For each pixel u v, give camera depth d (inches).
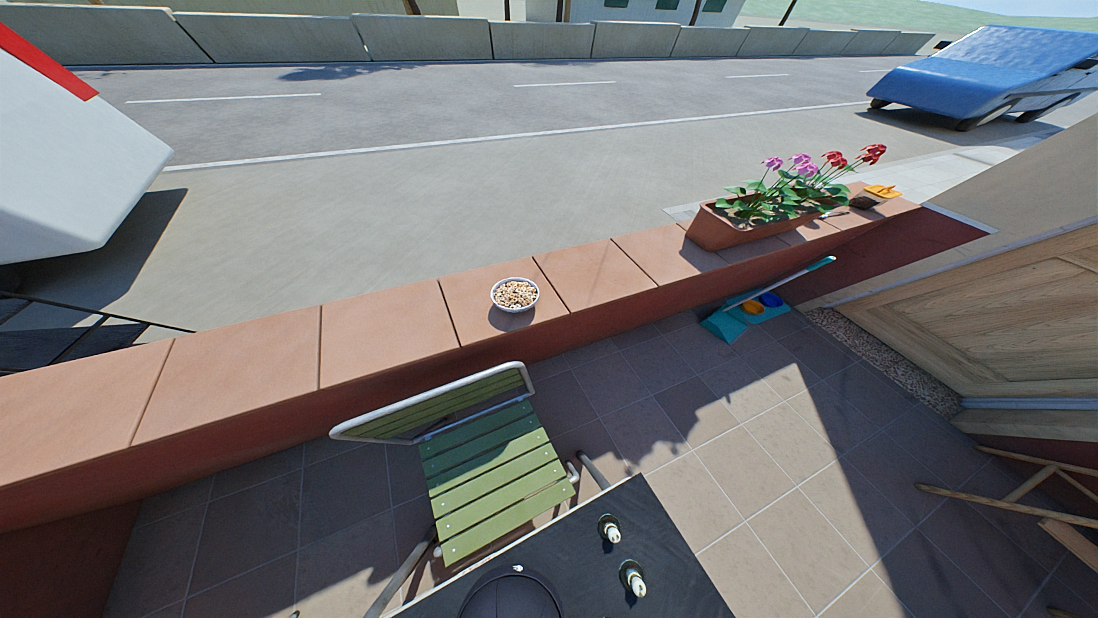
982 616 35.98
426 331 24.55
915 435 50.82
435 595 18.08
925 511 43.20
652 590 18.70
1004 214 38.49
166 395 19.94
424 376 31.96
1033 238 40.92
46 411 18.89
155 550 36.37
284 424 29.22
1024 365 48.01
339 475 42.68
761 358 60.10
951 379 56.57
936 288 53.21
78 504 29.24
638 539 20.40
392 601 34.41
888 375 58.85
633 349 60.06
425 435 33.71
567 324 33.70
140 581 34.51
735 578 37.23
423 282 28.42
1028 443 45.02
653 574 19.22
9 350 40.77
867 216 41.58
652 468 45.31
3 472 16.60
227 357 22.06
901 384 57.59
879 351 62.82
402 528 38.97
